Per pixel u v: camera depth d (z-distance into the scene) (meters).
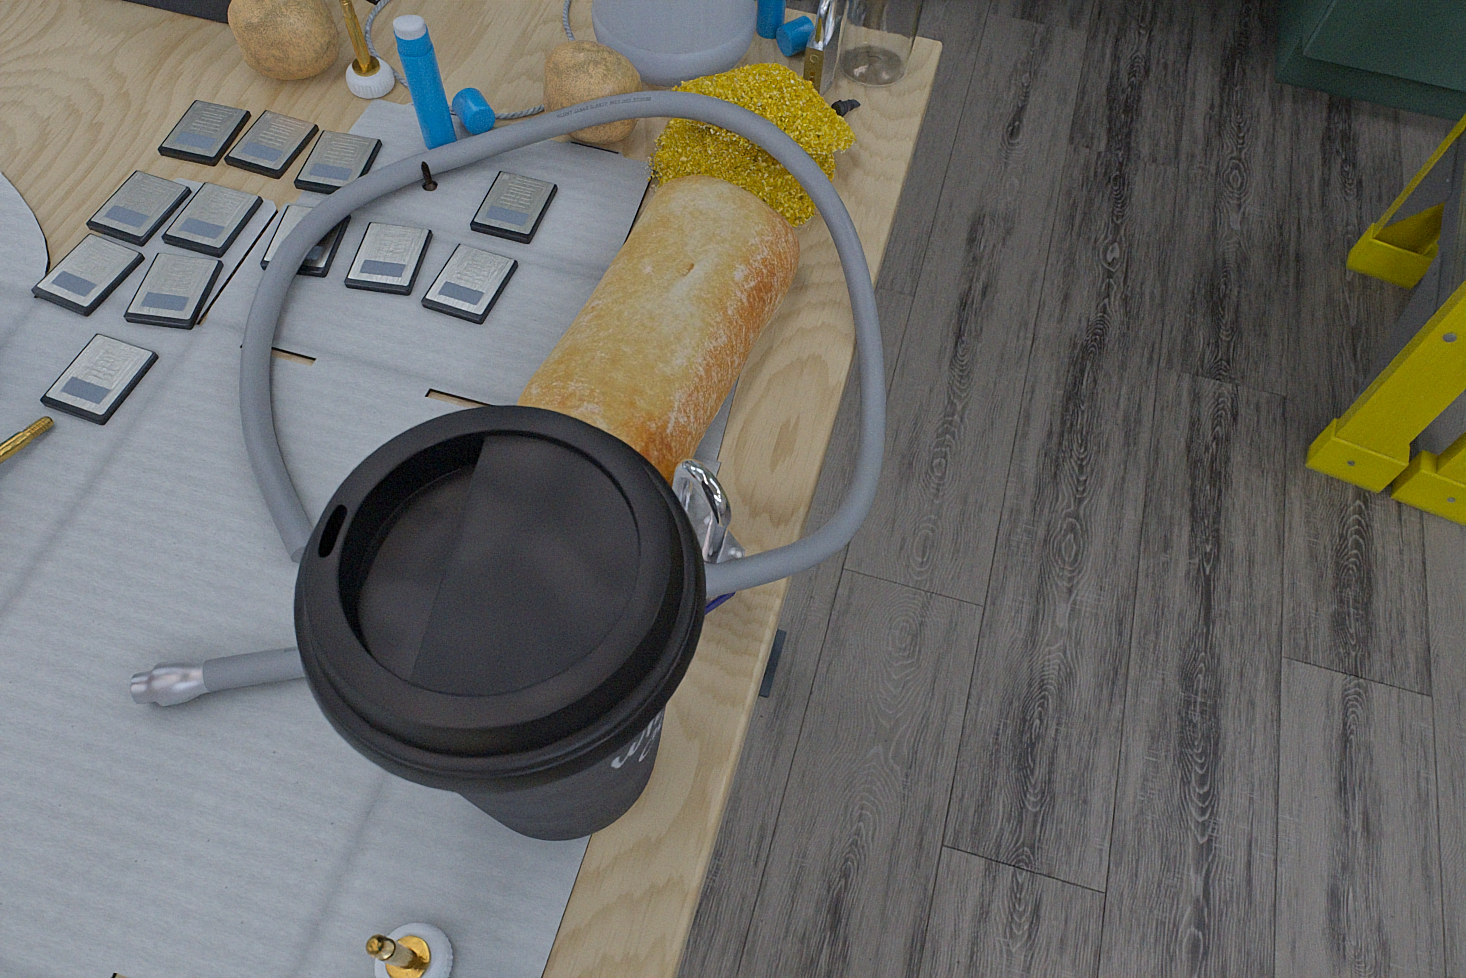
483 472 0.252
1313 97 1.887
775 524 0.424
